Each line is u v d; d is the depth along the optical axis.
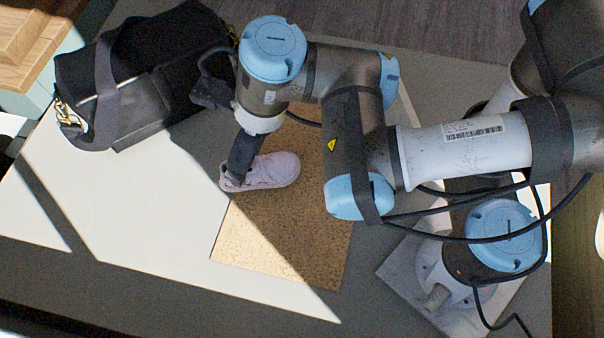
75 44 0.949
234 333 0.637
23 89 0.820
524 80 0.395
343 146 0.357
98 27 1.012
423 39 1.925
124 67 0.667
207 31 0.699
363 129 0.362
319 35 0.919
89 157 0.780
